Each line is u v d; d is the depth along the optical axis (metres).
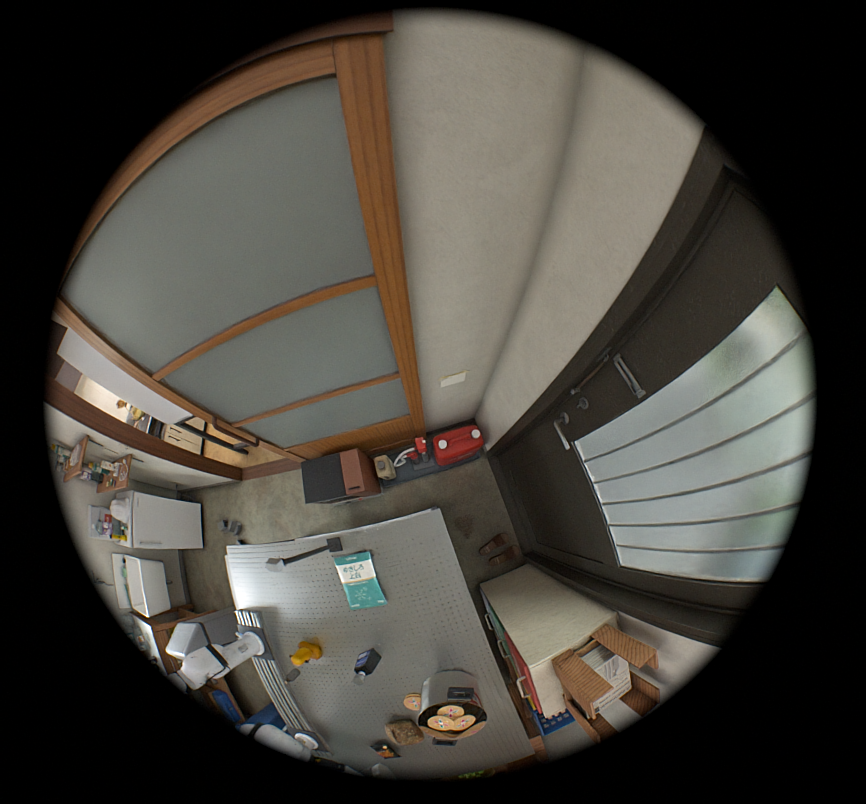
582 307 0.466
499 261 0.553
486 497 1.528
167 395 0.444
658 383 0.355
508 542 1.351
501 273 0.595
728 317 0.152
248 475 1.591
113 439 0.426
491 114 0.201
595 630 0.363
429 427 1.648
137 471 0.773
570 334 0.543
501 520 1.436
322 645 0.481
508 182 0.345
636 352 0.401
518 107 0.182
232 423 0.752
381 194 0.297
